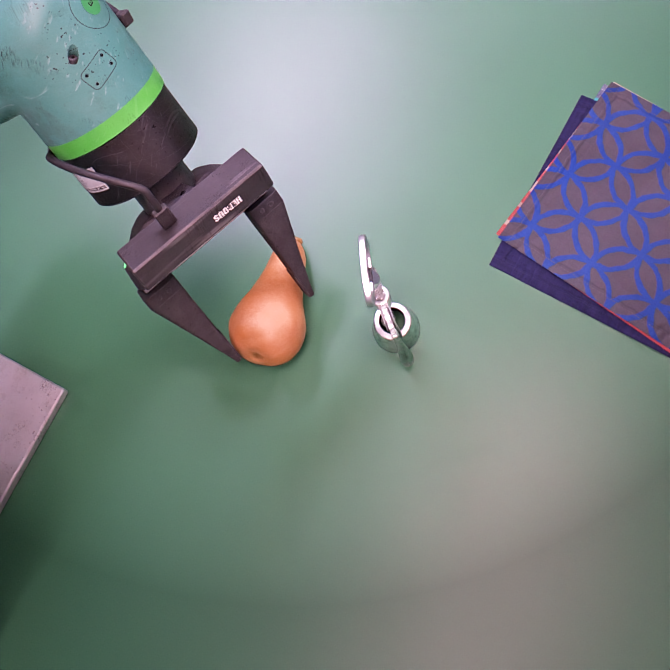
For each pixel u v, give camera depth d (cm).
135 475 87.6
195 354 91.9
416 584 78.8
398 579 79.2
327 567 80.7
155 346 93.1
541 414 83.0
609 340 84.8
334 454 84.9
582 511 78.9
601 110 94.9
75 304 96.9
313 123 101.2
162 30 111.1
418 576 79.0
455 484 81.8
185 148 78.4
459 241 91.9
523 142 95.4
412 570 79.3
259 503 84.3
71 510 87.3
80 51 73.4
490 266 90.1
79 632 82.2
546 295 87.8
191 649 79.9
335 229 95.0
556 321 86.5
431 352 87.4
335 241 94.4
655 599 74.9
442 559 79.3
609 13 100.3
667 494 78.2
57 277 98.7
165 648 80.3
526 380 84.6
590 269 87.7
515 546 78.6
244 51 107.4
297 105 102.7
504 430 83.0
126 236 99.4
